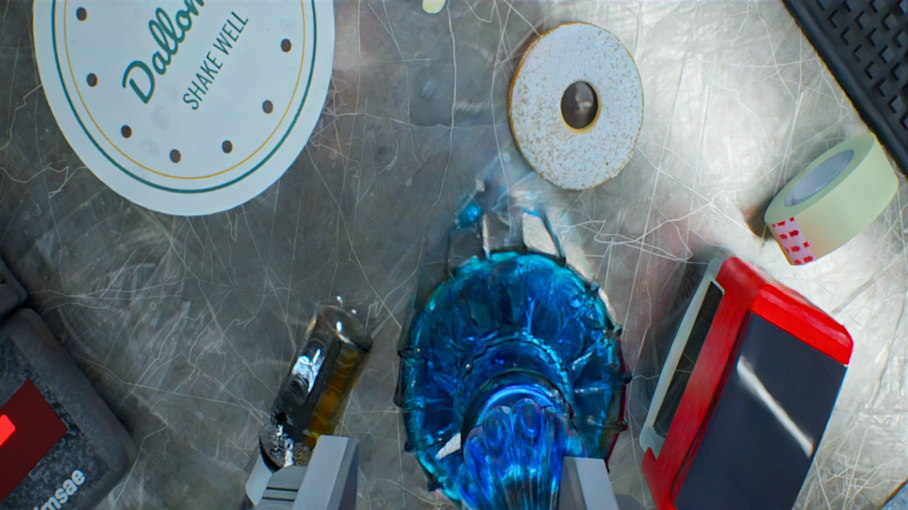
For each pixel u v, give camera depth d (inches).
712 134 21.31
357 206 21.49
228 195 15.12
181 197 15.12
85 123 15.00
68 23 14.84
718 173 21.40
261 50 14.88
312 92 14.95
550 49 20.19
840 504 22.21
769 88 21.20
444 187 21.44
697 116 21.27
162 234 21.56
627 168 21.39
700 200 21.47
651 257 21.60
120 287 21.69
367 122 21.29
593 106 20.76
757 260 21.61
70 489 21.04
